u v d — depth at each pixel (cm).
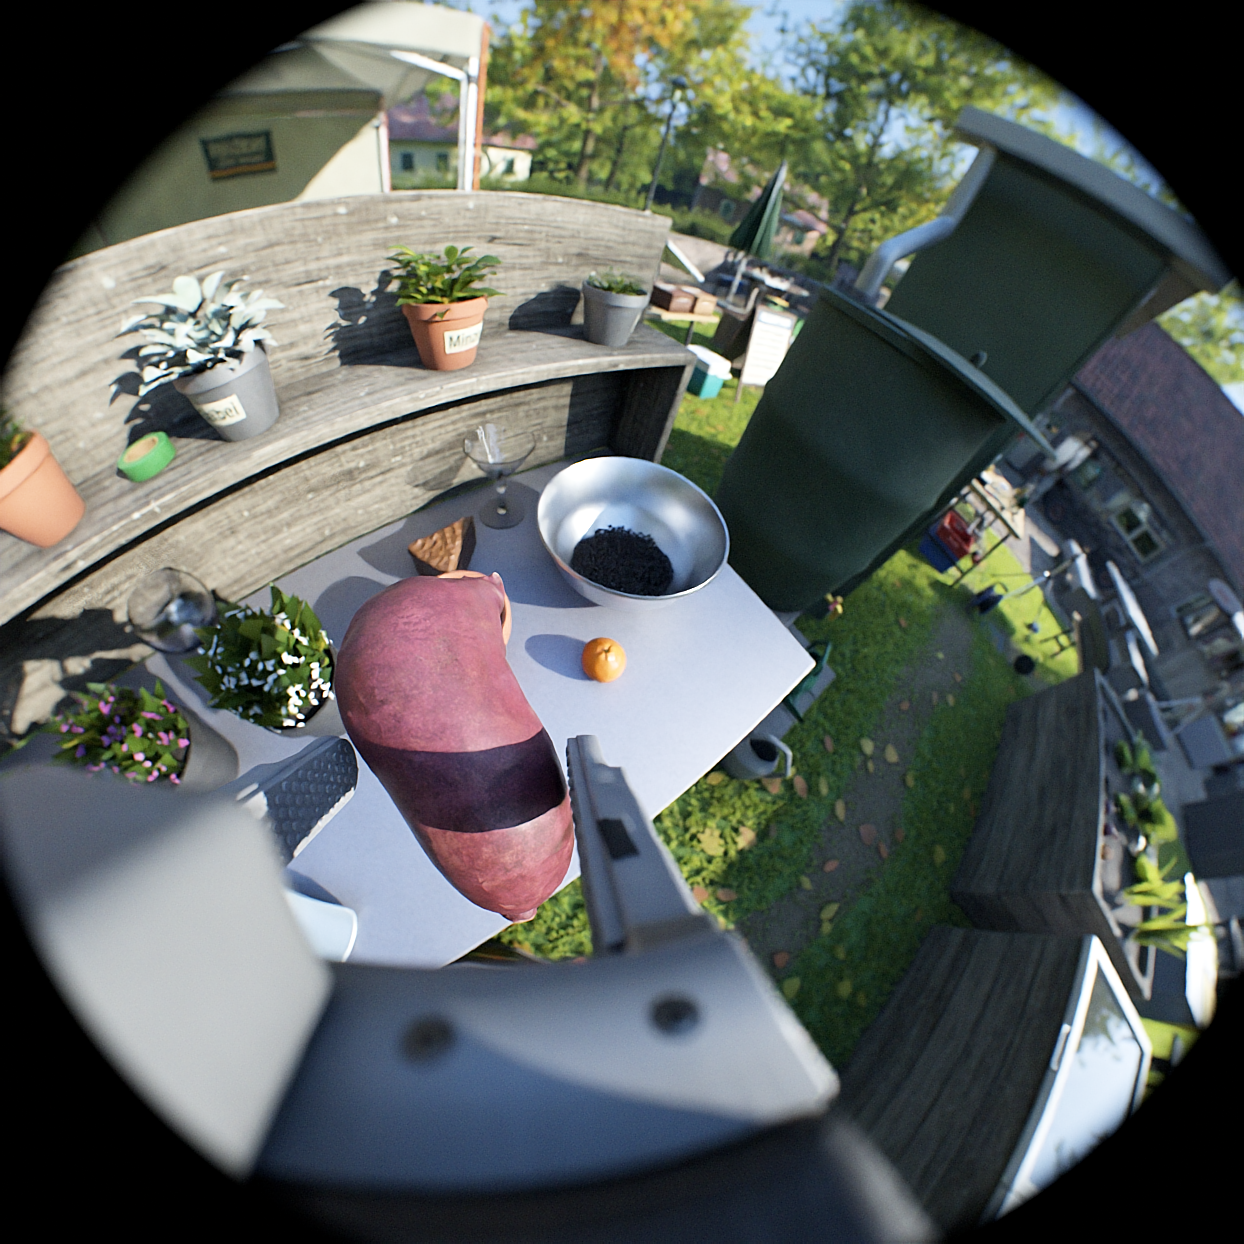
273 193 150.8
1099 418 471.2
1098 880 68.8
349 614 44.7
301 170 150.1
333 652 32.4
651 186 377.9
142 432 17.5
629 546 58.8
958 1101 44.0
